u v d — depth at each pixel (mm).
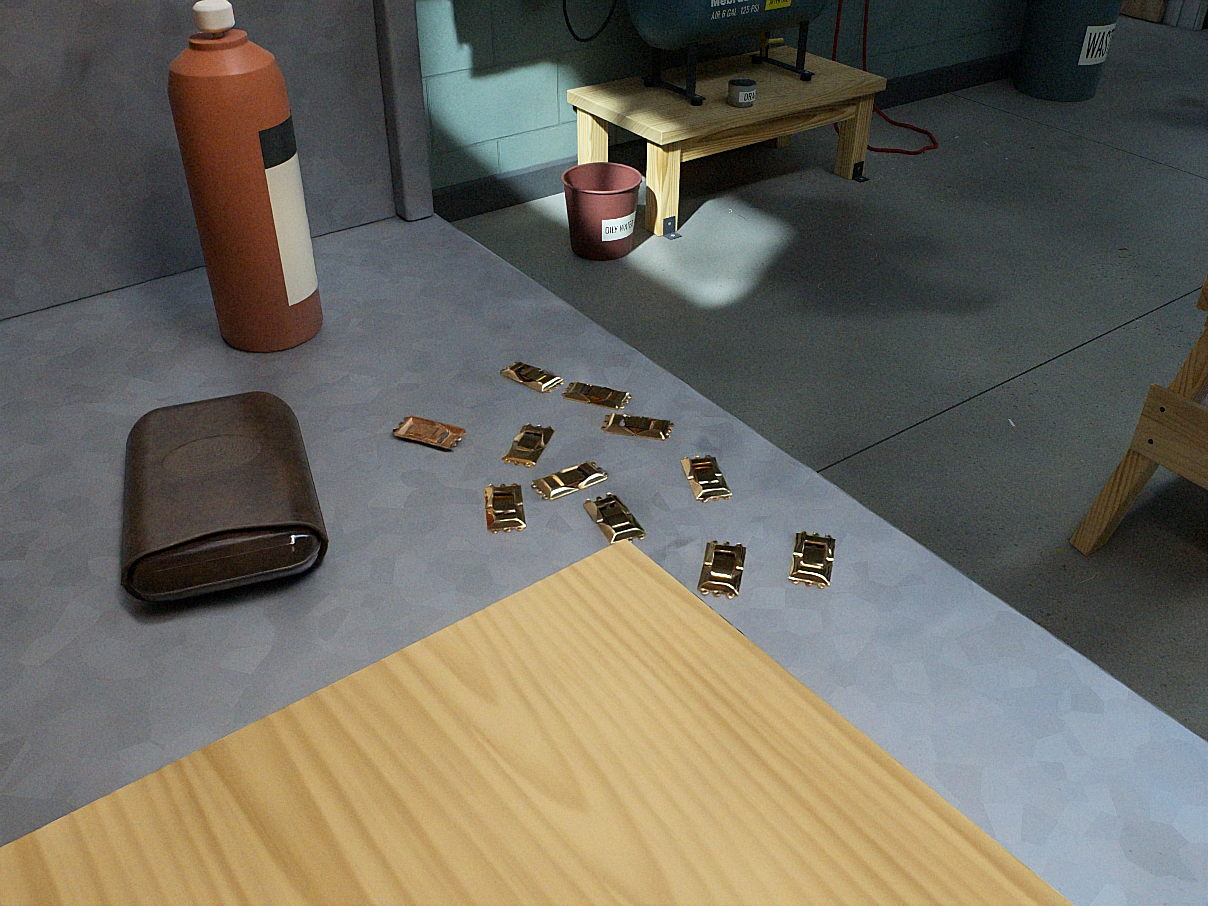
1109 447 2139
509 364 670
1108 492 1784
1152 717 442
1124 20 4977
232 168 608
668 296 2653
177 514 500
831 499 561
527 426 607
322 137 786
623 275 2745
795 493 565
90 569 513
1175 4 4870
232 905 359
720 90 3025
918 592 504
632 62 3126
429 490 565
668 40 2805
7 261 698
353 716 426
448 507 554
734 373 2359
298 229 653
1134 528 1932
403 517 547
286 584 506
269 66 600
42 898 360
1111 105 3923
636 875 370
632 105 2911
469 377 657
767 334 2501
